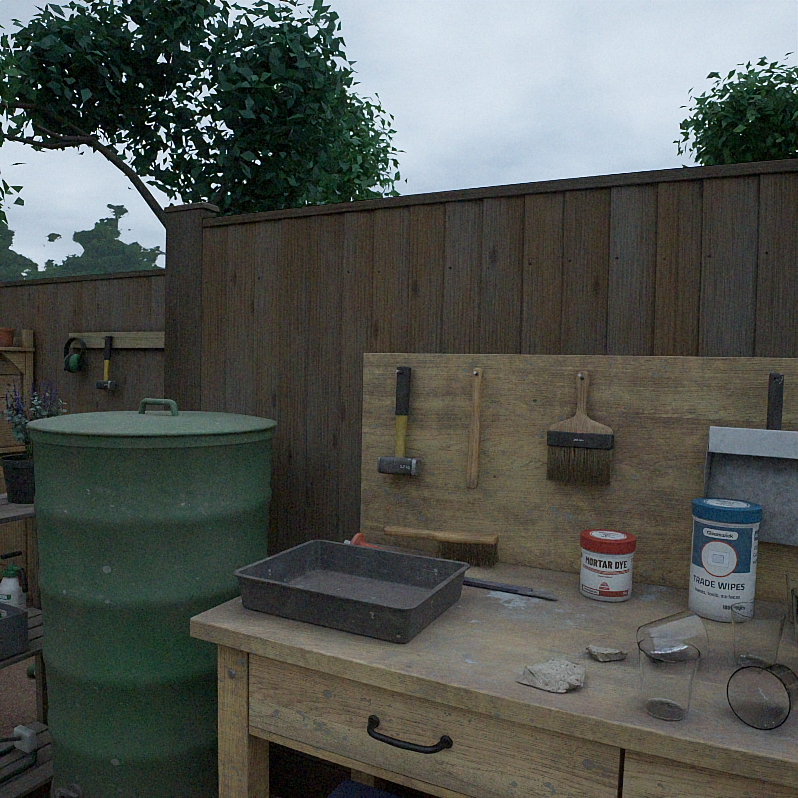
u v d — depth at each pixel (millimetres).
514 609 1259
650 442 1410
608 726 852
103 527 1348
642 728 833
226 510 1449
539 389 1515
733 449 1263
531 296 1603
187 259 2091
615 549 1293
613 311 1518
